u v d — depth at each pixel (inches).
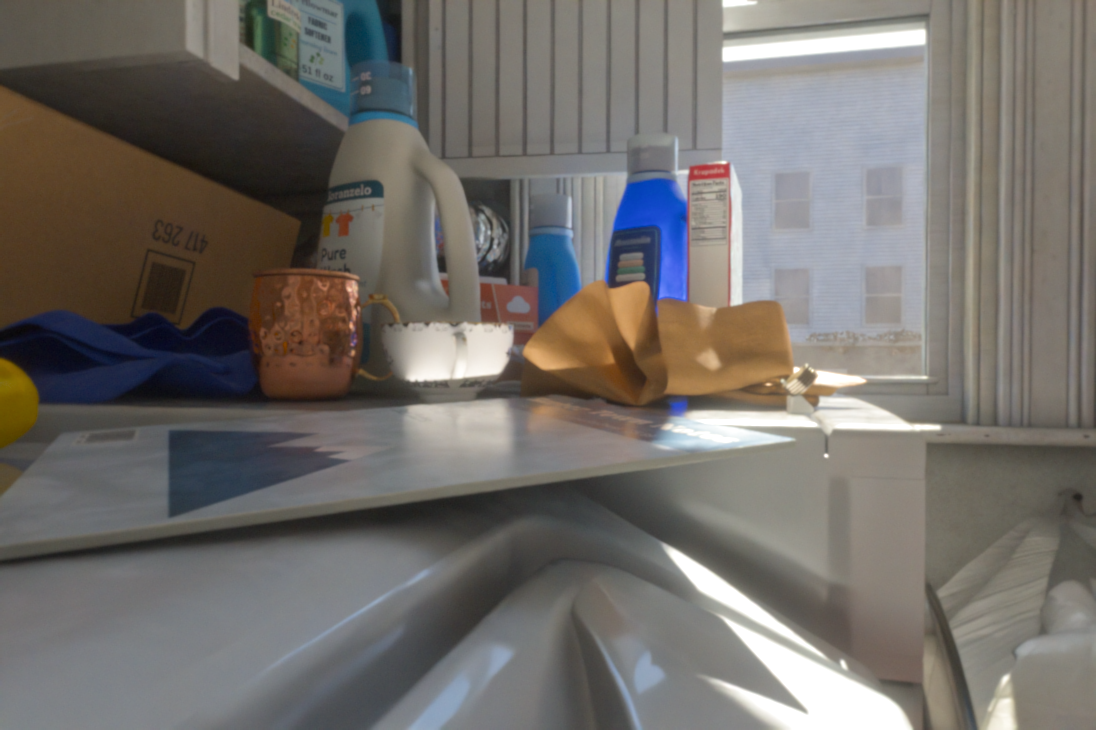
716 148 41.14
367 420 14.21
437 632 7.54
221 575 6.26
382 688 6.38
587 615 8.70
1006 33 39.82
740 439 11.39
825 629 13.92
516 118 42.58
